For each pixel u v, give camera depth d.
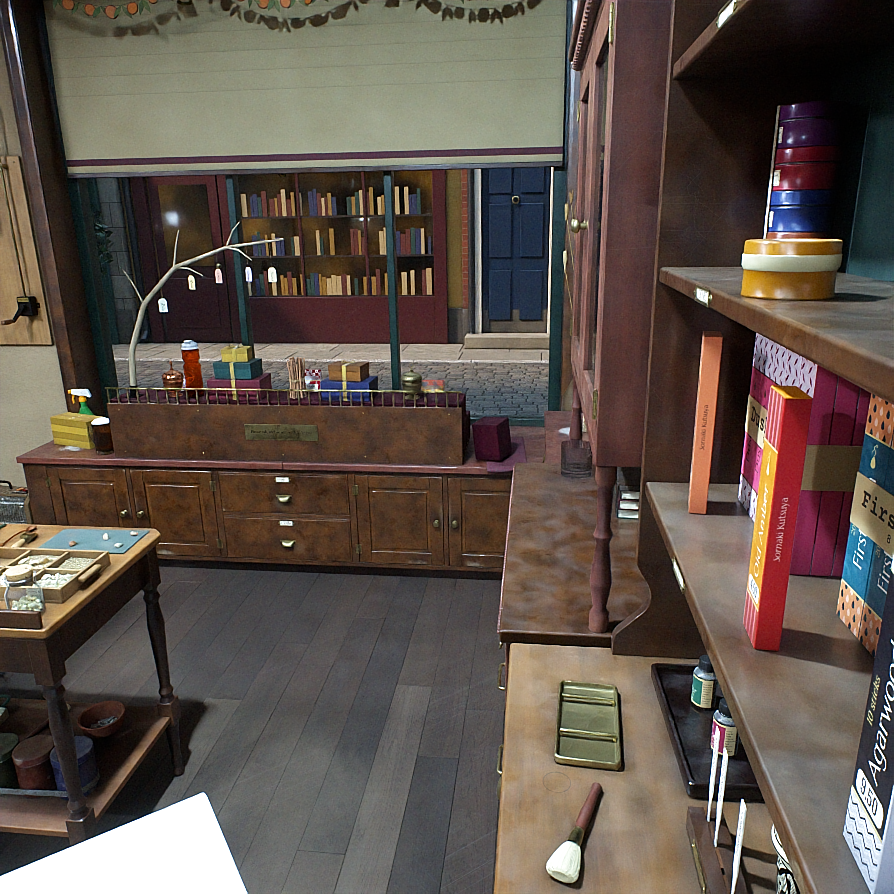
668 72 0.916
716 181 0.940
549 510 1.739
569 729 0.973
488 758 2.143
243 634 2.809
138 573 1.860
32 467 3.242
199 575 3.284
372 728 2.277
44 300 3.452
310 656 2.659
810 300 0.579
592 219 1.379
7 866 1.808
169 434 3.126
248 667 2.600
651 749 0.955
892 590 0.399
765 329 0.522
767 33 0.680
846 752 0.526
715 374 0.892
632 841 0.815
